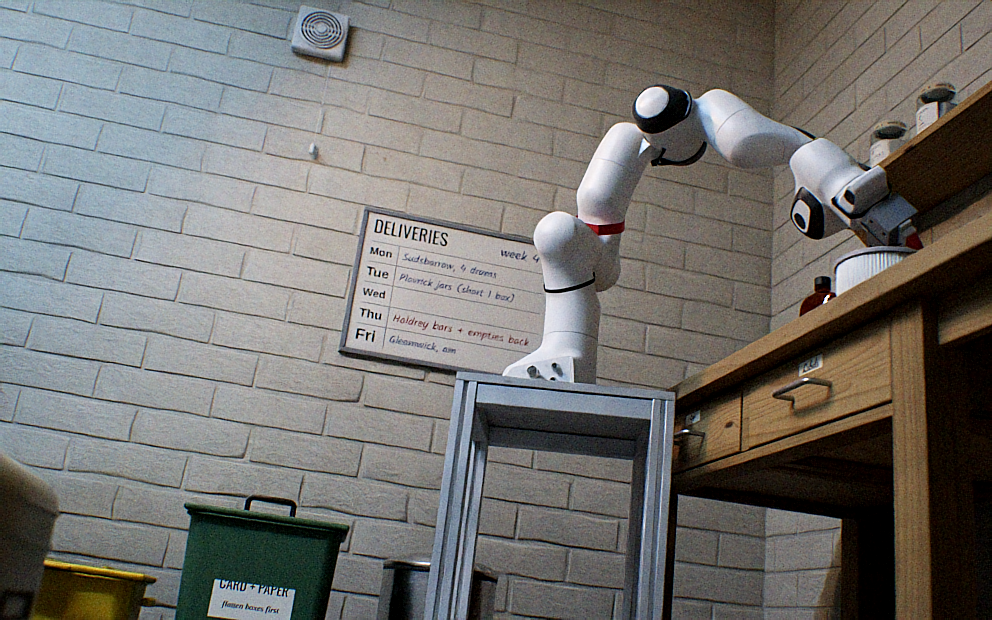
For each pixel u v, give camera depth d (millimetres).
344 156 2791
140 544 2333
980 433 1302
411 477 2546
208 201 2651
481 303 2738
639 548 1890
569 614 2530
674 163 1975
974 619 1118
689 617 2604
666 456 1597
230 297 2581
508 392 1652
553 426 1932
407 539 2492
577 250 1847
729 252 3006
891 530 2167
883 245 1527
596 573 2582
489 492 2582
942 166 2051
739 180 3097
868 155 2572
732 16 3308
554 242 1836
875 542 2152
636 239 2937
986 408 1252
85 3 2748
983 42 2161
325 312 2631
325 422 2541
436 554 1560
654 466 1592
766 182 3120
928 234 2240
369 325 2639
